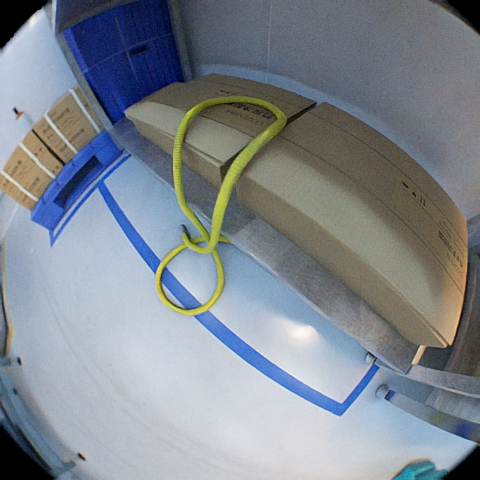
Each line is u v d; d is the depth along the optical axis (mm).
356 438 226
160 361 352
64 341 329
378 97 280
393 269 171
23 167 244
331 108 297
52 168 380
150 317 396
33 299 364
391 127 320
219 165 253
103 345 350
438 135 216
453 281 157
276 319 401
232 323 398
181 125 254
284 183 212
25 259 429
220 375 347
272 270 277
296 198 204
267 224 305
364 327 238
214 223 265
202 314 404
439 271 166
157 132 311
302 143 242
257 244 293
